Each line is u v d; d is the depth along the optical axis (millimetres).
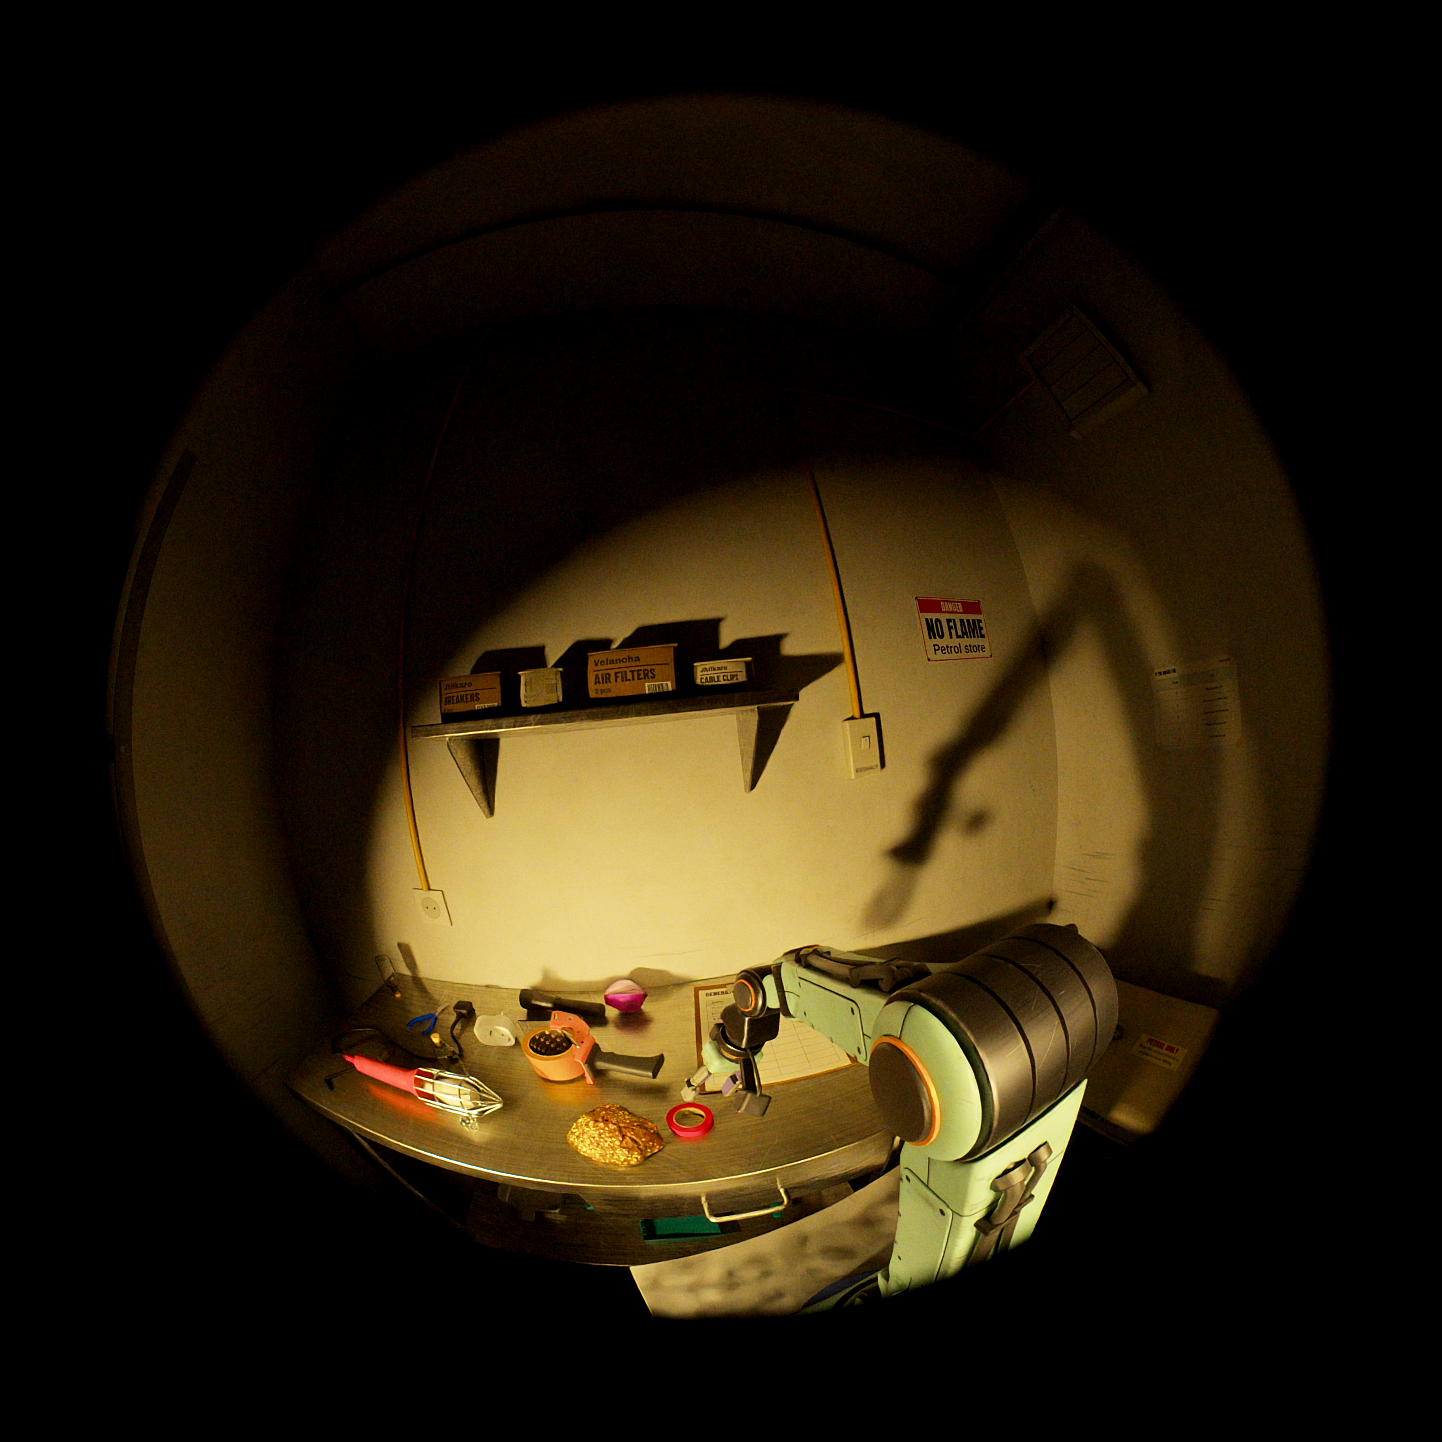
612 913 703
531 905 675
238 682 424
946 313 832
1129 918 559
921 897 821
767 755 791
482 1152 169
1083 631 818
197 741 261
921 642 888
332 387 511
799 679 820
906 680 868
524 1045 396
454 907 638
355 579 659
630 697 616
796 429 882
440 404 736
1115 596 674
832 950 241
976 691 908
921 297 784
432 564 706
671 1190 179
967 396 985
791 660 822
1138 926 514
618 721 602
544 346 812
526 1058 408
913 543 922
